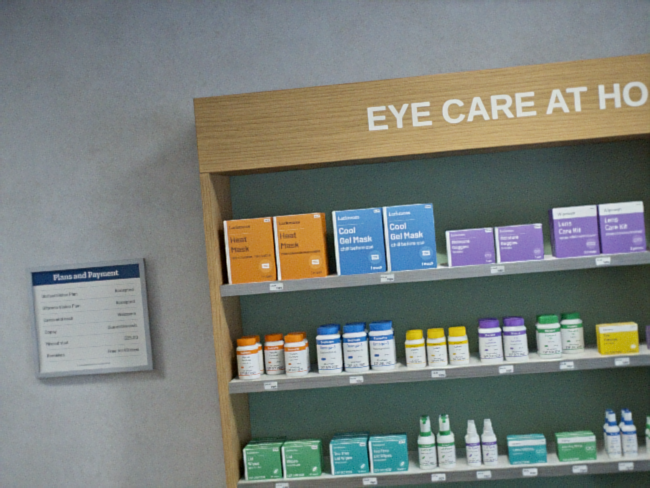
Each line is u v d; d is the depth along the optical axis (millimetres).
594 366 2779
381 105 2804
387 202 3093
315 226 2869
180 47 3163
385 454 2866
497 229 2820
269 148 2838
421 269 2823
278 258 2883
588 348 2955
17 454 3250
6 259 3237
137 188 3188
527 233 2810
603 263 2769
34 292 3217
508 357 2835
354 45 3109
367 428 3117
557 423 3059
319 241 2869
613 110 2742
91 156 3200
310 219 2870
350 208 3105
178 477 3199
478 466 2846
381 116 2804
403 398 3103
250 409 3152
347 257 2862
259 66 3140
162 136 3176
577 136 2753
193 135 3166
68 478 3235
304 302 3126
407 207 2842
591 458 2809
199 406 3186
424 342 2923
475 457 2841
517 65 3061
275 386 2869
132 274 3183
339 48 3114
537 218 3049
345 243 2862
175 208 3178
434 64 3086
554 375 3056
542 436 2860
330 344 2874
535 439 2828
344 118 2815
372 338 2869
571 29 3043
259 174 3130
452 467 2852
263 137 2839
